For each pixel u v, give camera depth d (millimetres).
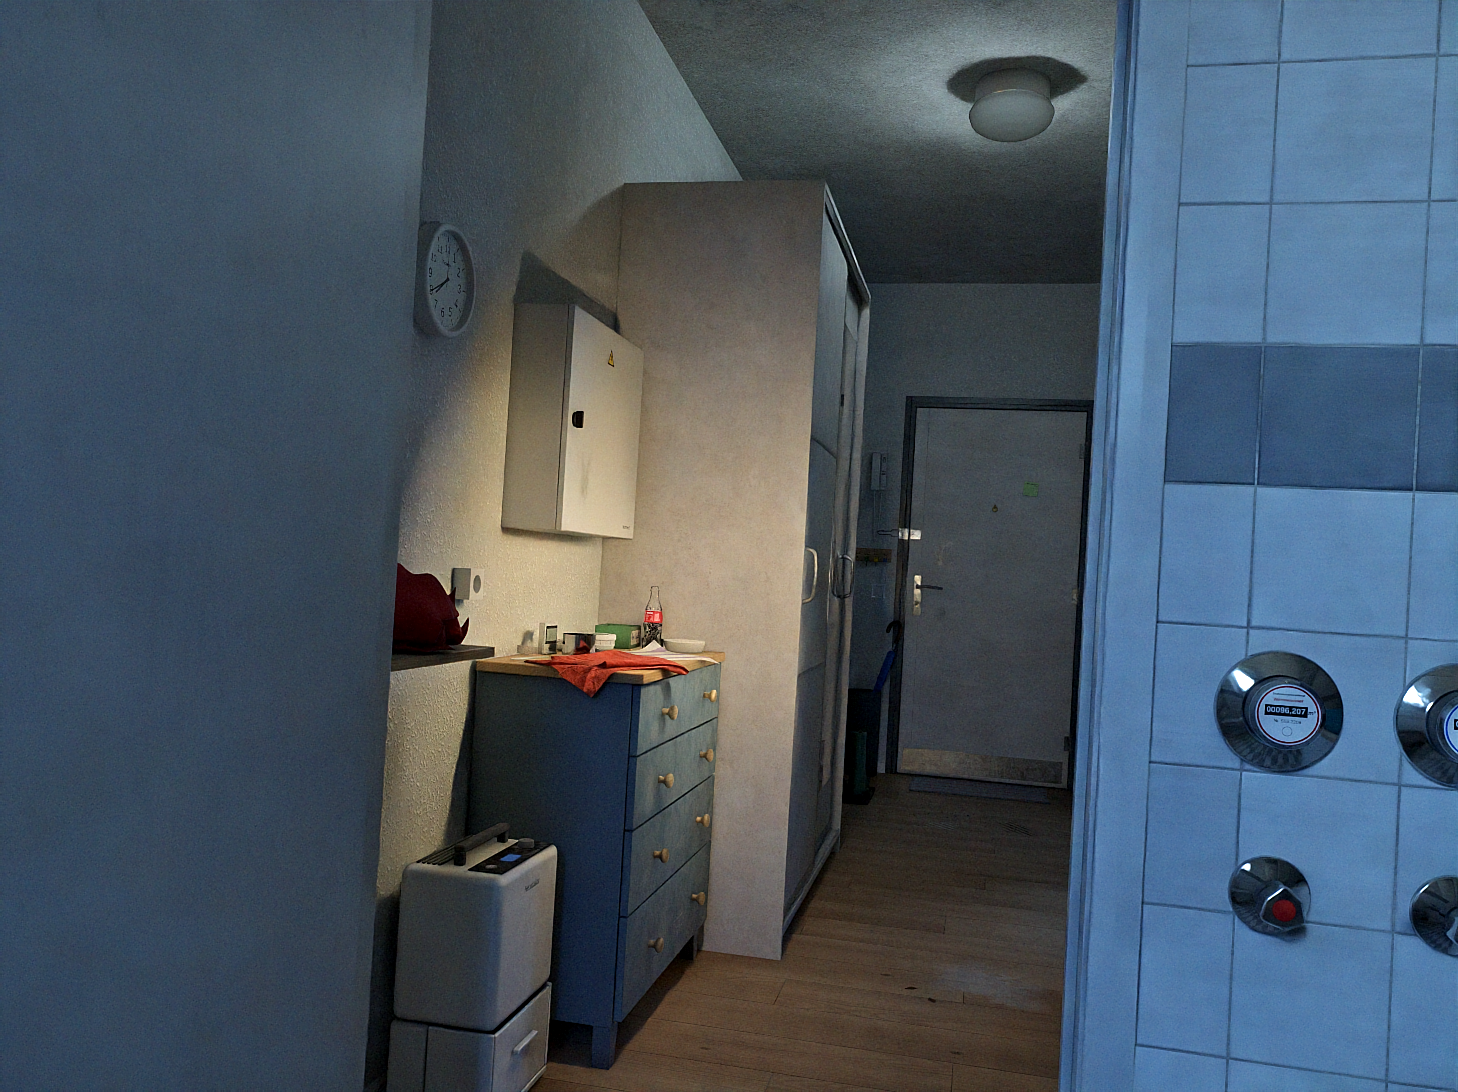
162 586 1034
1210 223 1236
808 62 3767
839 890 3976
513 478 2659
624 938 2464
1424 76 1195
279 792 1237
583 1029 2673
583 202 3077
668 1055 2558
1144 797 1221
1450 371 1182
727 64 3816
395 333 1436
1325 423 1206
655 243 3362
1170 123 1235
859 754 5535
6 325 850
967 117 4136
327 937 1355
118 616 981
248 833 1186
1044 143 4336
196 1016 1119
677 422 3333
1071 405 6265
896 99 4016
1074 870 1290
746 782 3259
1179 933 1222
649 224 3368
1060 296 6305
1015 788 6146
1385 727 1185
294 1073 1300
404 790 2283
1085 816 1284
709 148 4346
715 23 3536
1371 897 1184
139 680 1011
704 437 3314
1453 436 1179
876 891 3992
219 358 1096
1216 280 1233
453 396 2398
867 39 3583
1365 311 1200
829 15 3444
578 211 3045
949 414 6416
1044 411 6306
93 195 928
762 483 3273
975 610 6356
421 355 2255
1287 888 1138
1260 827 1208
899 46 3617
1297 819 1201
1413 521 1186
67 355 910
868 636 6479
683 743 2856
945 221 5337
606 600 3364
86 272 925
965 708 6352
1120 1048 1220
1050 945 3508
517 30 2612
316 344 1260
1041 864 4525
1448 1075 1164
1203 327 1234
